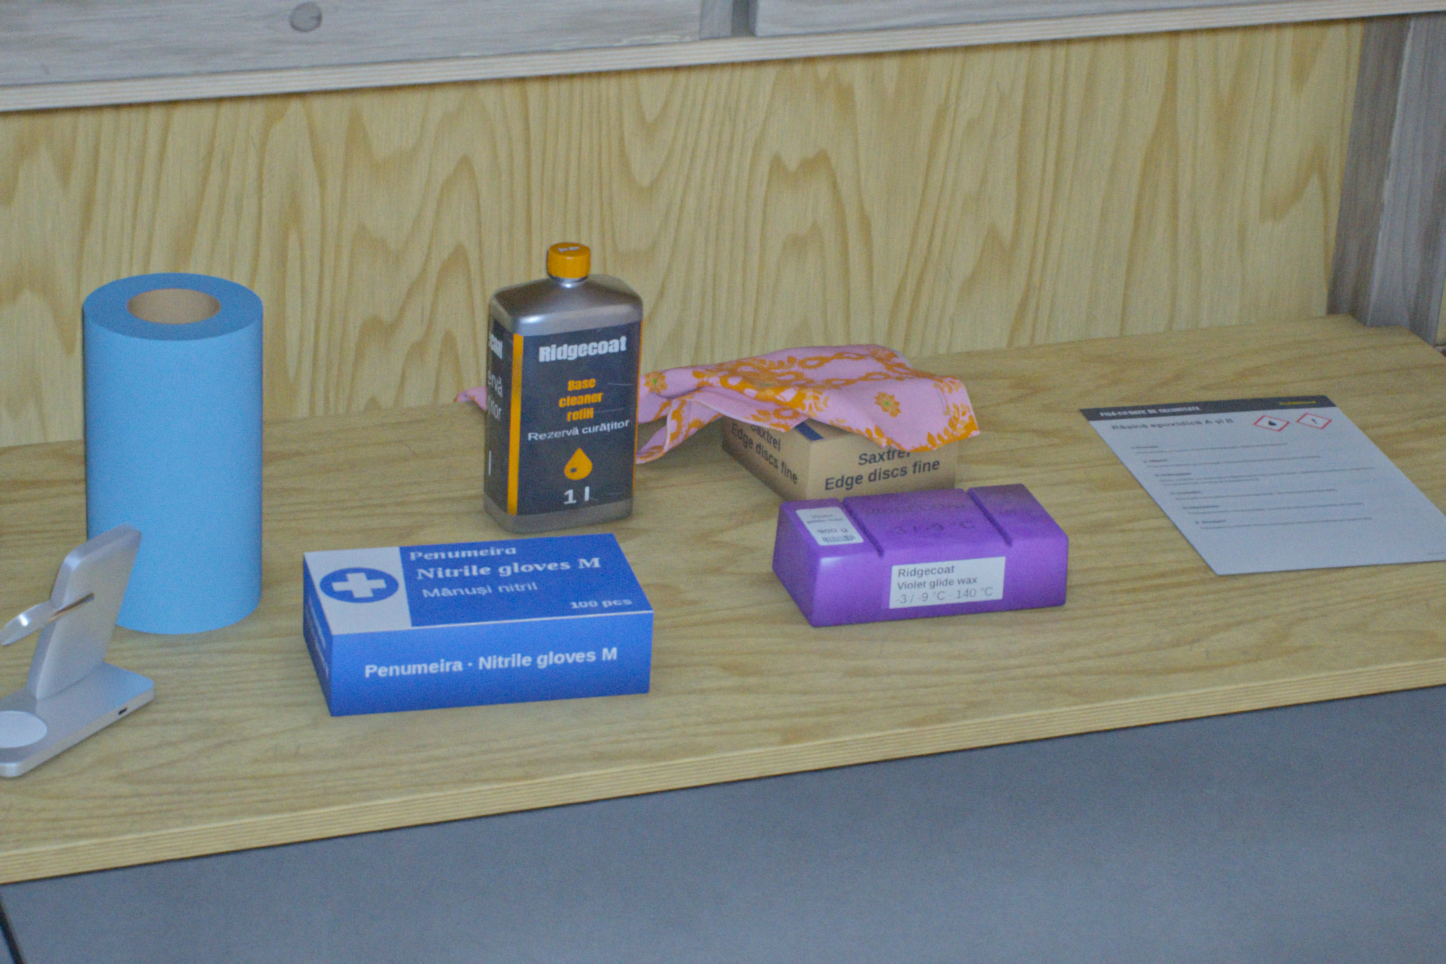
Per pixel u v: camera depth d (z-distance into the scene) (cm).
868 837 275.2
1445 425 298.9
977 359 305.9
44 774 237.2
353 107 288.2
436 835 272.1
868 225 308.7
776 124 301.7
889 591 261.4
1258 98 316.9
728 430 285.7
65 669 243.2
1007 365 305.1
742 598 264.6
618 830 274.1
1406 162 310.8
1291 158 320.6
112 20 205.3
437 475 280.2
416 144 291.3
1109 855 274.8
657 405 289.8
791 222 306.0
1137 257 319.4
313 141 288.2
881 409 276.9
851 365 283.5
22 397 288.6
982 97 307.4
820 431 276.1
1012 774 284.9
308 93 286.4
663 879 268.3
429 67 215.5
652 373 284.3
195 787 236.7
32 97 207.9
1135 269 319.8
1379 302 315.9
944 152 308.3
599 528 273.5
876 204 308.1
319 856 268.6
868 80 303.0
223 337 247.4
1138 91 312.5
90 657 245.2
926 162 308.1
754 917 264.3
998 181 311.3
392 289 295.8
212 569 254.1
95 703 243.4
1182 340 311.8
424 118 290.6
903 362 288.4
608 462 272.0
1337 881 273.4
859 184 306.8
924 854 273.5
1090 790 283.4
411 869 267.7
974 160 309.7
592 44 216.0
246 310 251.3
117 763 238.9
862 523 264.3
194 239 288.1
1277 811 282.1
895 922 264.8
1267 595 269.6
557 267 266.0
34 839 230.1
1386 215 312.4
